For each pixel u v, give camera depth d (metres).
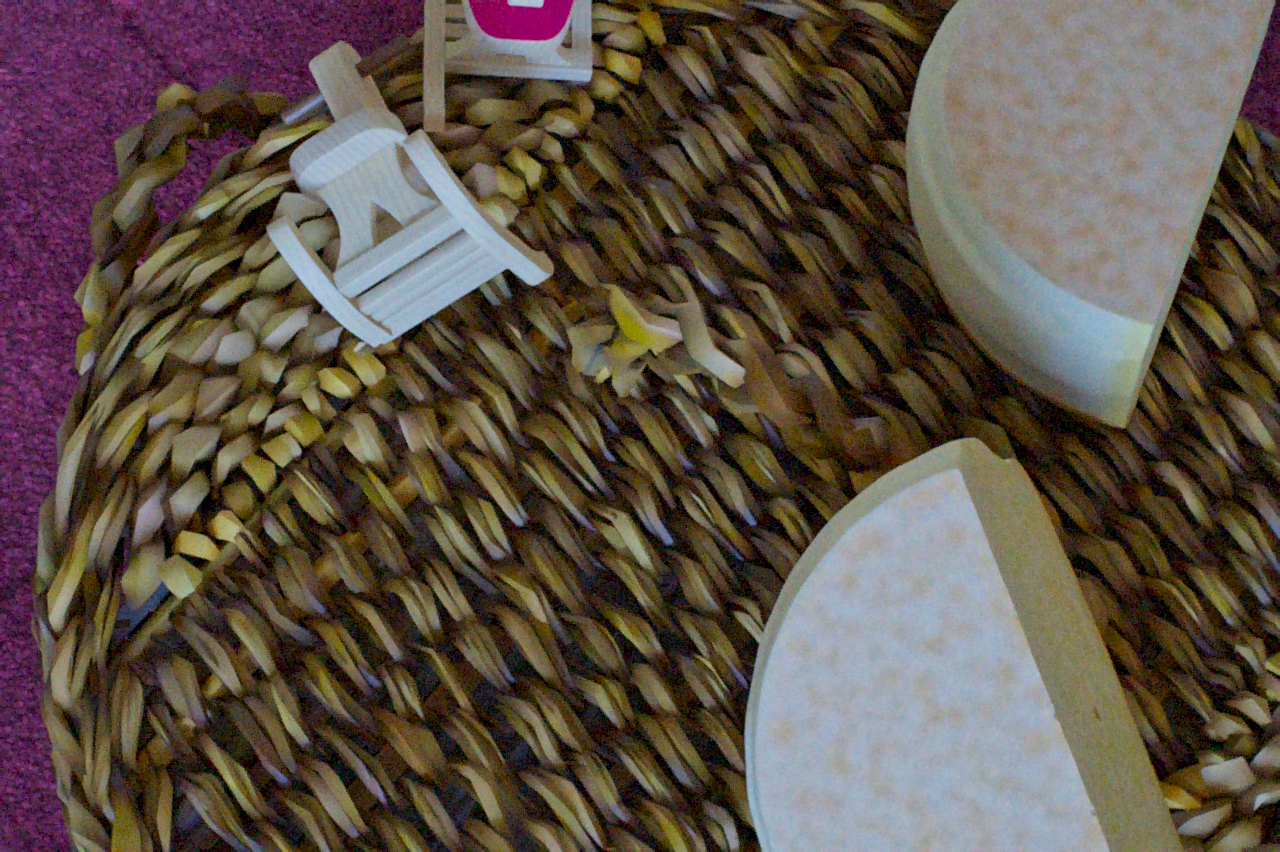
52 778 1.418
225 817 0.847
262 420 0.921
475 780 0.857
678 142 0.979
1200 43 0.913
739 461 0.917
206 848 0.848
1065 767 0.765
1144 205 0.886
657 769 0.861
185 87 1.000
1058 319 0.876
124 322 0.924
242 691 0.869
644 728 0.869
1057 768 0.766
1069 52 0.912
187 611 0.881
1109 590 0.899
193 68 1.626
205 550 0.889
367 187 0.893
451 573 0.889
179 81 1.622
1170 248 0.879
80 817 0.849
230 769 0.854
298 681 0.876
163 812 0.846
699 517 0.903
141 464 0.904
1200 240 0.971
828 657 0.791
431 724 0.870
